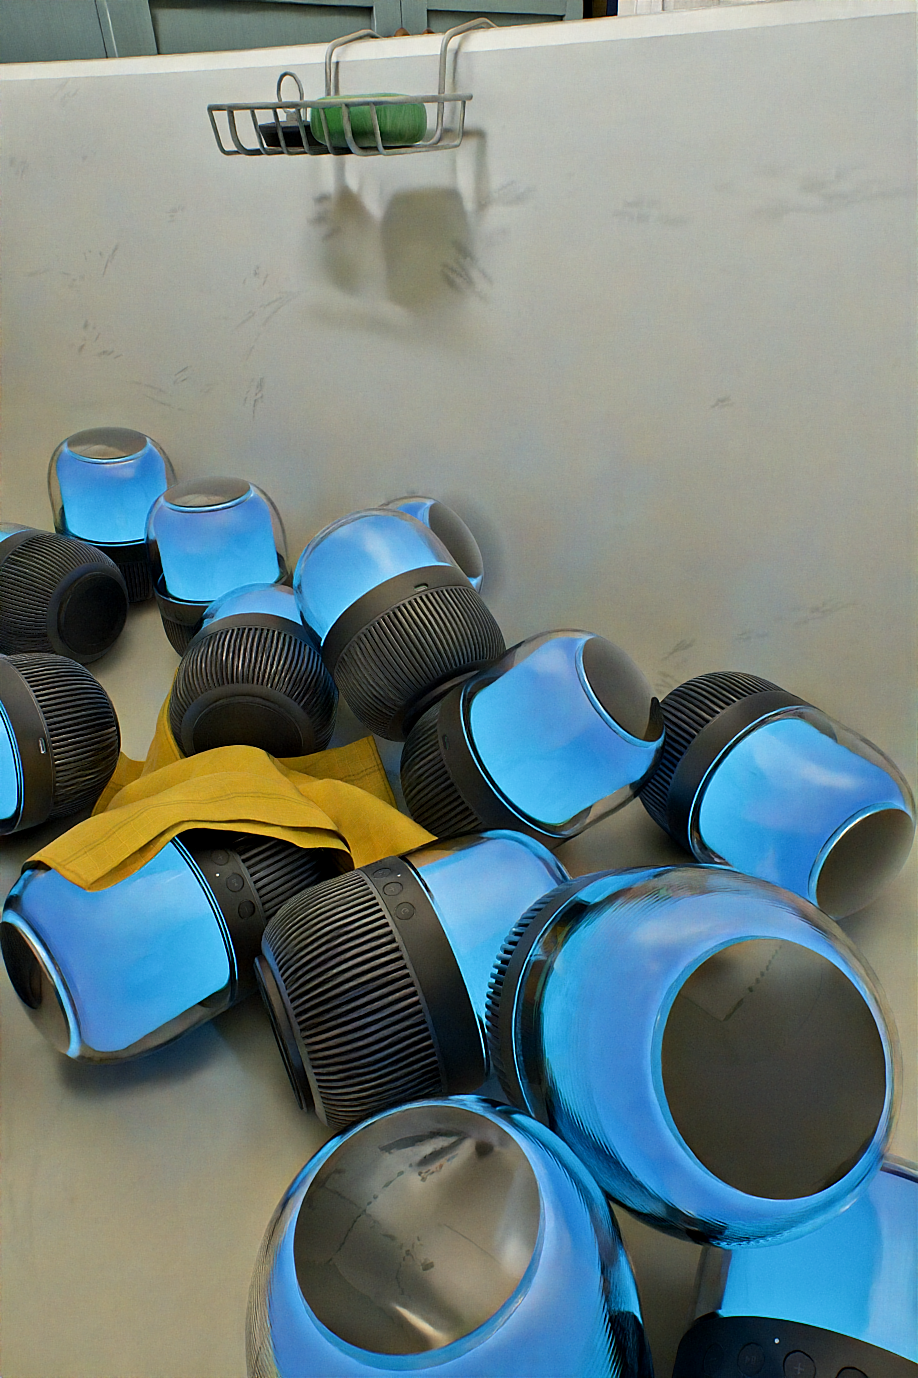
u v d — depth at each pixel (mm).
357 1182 240
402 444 733
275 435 808
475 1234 223
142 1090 427
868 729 561
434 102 552
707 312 551
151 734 670
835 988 246
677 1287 349
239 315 780
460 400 685
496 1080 424
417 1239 223
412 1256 220
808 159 488
